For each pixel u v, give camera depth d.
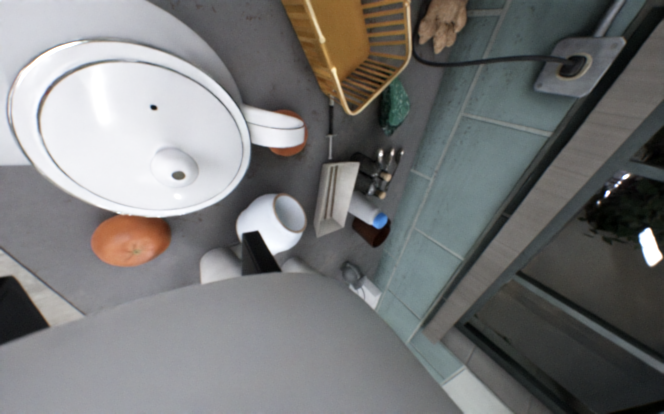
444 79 0.541
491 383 0.747
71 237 0.216
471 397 0.803
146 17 0.131
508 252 0.524
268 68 0.257
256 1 0.218
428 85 0.501
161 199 0.126
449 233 0.664
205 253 0.331
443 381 0.901
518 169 0.482
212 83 0.120
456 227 0.640
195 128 0.116
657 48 0.297
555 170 0.414
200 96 0.115
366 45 0.323
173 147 0.107
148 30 0.122
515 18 0.413
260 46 0.240
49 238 0.206
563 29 0.372
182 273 0.322
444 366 0.865
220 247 0.341
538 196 0.446
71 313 0.871
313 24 0.196
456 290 0.674
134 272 0.275
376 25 0.290
